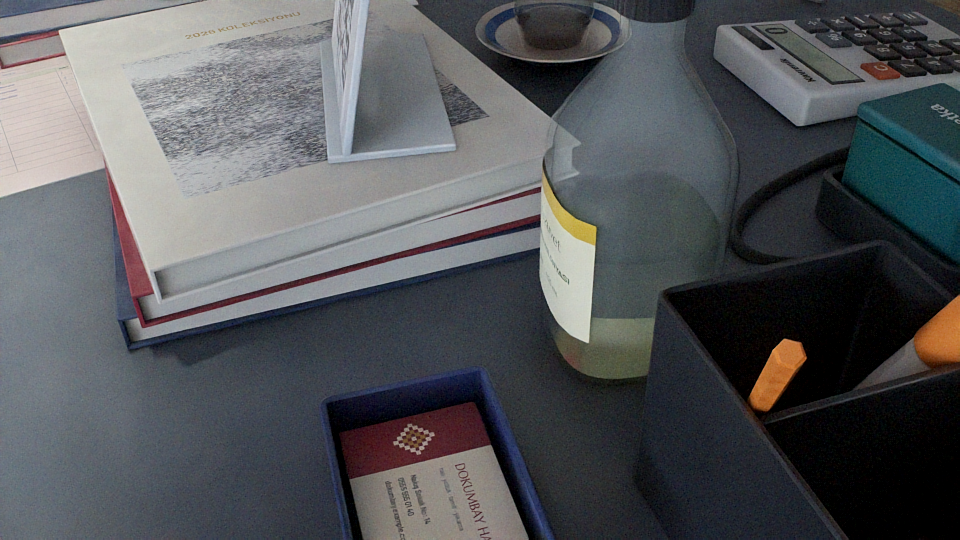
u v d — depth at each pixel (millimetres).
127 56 536
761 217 490
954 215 403
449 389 364
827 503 293
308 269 422
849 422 268
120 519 345
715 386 267
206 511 347
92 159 554
